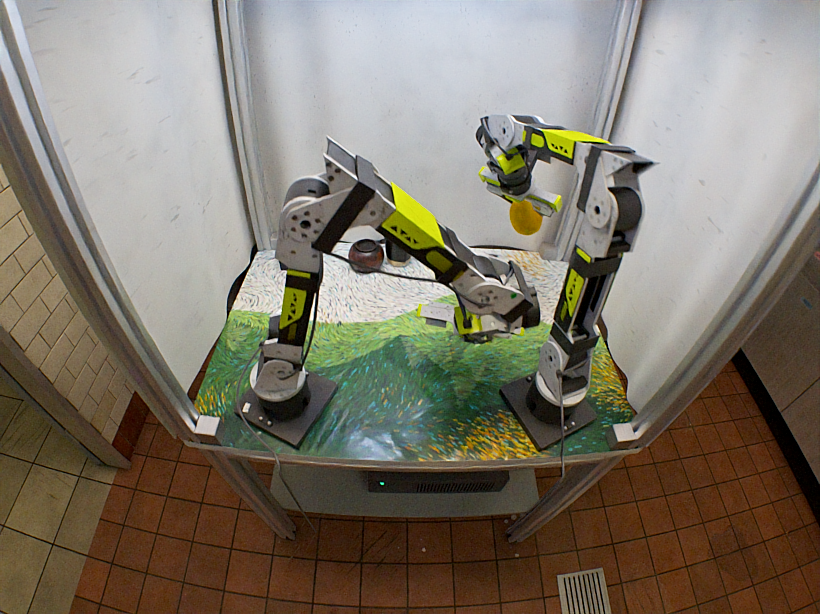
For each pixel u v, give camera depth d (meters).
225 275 0.861
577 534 1.174
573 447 0.623
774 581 0.917
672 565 1.042
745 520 1.120
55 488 1.133
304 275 0.445
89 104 0.356
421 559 1.128
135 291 0.509
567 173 0.901
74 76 0.320
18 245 0.773
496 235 1.041
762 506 1.150
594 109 0.754
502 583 1.062
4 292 0.732
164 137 0.519
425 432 0.647
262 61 0.720
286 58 0.723
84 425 1.029
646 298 0.663
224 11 0.596
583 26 0.649
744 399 1.574
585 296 0.566
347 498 1.066
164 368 0.498
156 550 1.051
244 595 0.991
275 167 0.907
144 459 1.301
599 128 0.759
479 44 0.699
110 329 0.405
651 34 0.572
